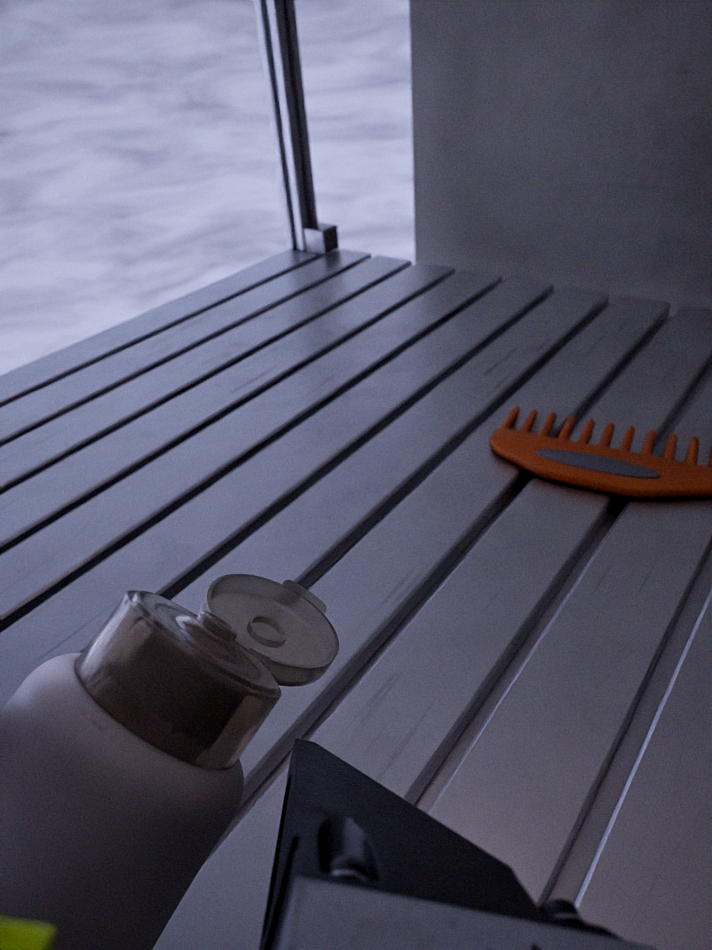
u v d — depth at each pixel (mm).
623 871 223
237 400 503
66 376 563
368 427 458
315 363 543
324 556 357
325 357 551
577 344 539
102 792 109
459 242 871
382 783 252
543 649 297
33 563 367
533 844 231
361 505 389
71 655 133
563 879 233
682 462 390
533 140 749
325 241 759
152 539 376
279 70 676
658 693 289
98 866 109
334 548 363
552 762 255
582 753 257
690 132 654
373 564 348
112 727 114
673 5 613
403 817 105
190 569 356
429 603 324
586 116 703
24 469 444
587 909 214
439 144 820
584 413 477
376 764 258
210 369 547
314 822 95
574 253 785
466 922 74
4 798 110
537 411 452
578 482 385
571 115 712
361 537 384
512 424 449
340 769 123
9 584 354
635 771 250
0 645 320
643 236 728
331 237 765
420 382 505
